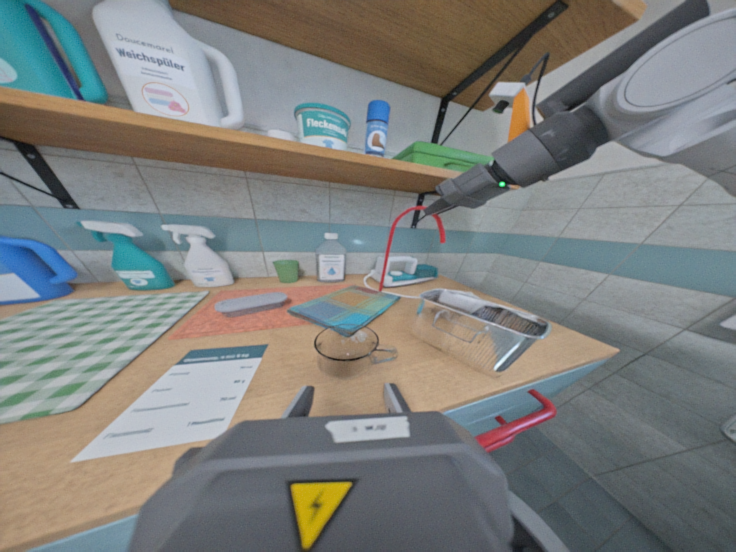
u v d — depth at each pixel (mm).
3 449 158
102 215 438
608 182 576
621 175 551
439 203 333
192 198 467
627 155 542
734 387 424
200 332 323
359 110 466
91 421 183
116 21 242
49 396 199
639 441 557
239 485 57
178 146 310
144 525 56
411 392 237
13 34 232
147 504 58
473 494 56
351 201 581
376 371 267
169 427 182
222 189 474
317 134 360
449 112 524
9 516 125
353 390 234
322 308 417
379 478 60
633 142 216
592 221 614
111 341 285
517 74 405
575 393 687
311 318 365
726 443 437
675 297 484
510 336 230
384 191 593
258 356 280
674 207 476
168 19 257
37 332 295
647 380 535
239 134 271
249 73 383
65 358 250
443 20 308
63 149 367
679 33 128
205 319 362
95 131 269
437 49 360
